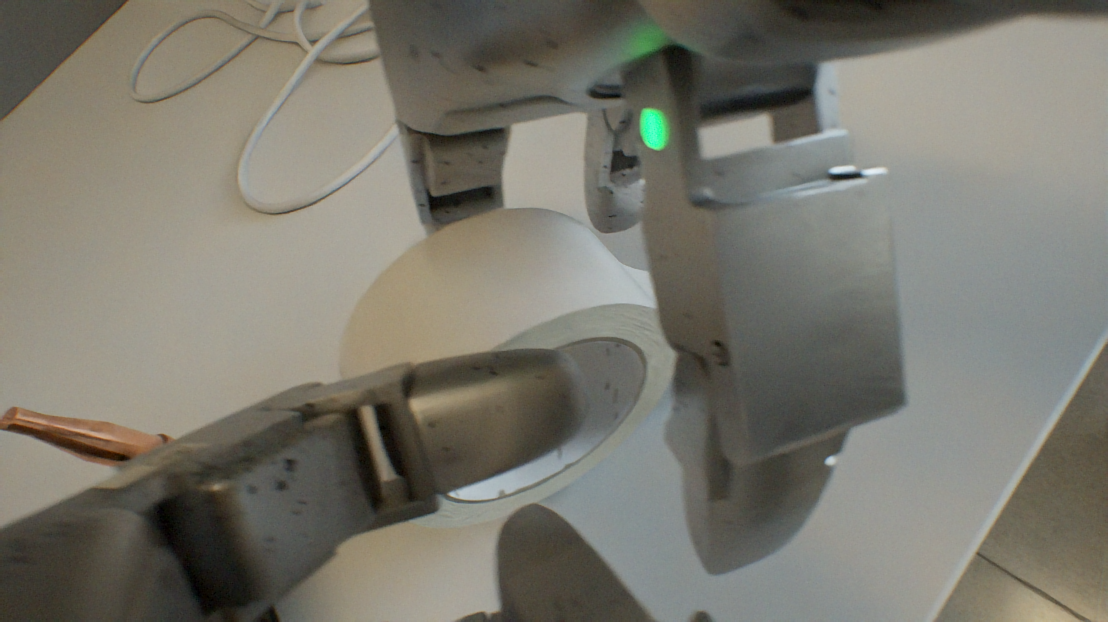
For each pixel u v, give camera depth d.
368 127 0.346
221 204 0.366
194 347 0.313
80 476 0.299
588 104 0.101
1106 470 0.792
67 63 0.581
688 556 0.180
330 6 0.433
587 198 0.209
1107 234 0.178
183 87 0.454
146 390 0.311
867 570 0.162
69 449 0.224
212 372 0.298
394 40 0.096
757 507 0.099
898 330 0.082
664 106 0.077
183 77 0.470
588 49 0.069
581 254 0.155
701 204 0.076
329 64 0.396
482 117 0.103
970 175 0.201
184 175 0.399
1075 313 0.172
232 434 0.098
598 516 0.195
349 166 0.335
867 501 0.169
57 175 0.472
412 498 0.111
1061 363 0.168
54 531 0.067
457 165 0.147
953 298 0.186
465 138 0.142
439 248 0.150
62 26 0.576
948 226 0.196
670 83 0.074
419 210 0.173
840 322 0.080
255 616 0.091
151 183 0.411
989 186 0.197
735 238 0.074
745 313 0.076
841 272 0.078
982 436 0.167
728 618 0.169
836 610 0.161
